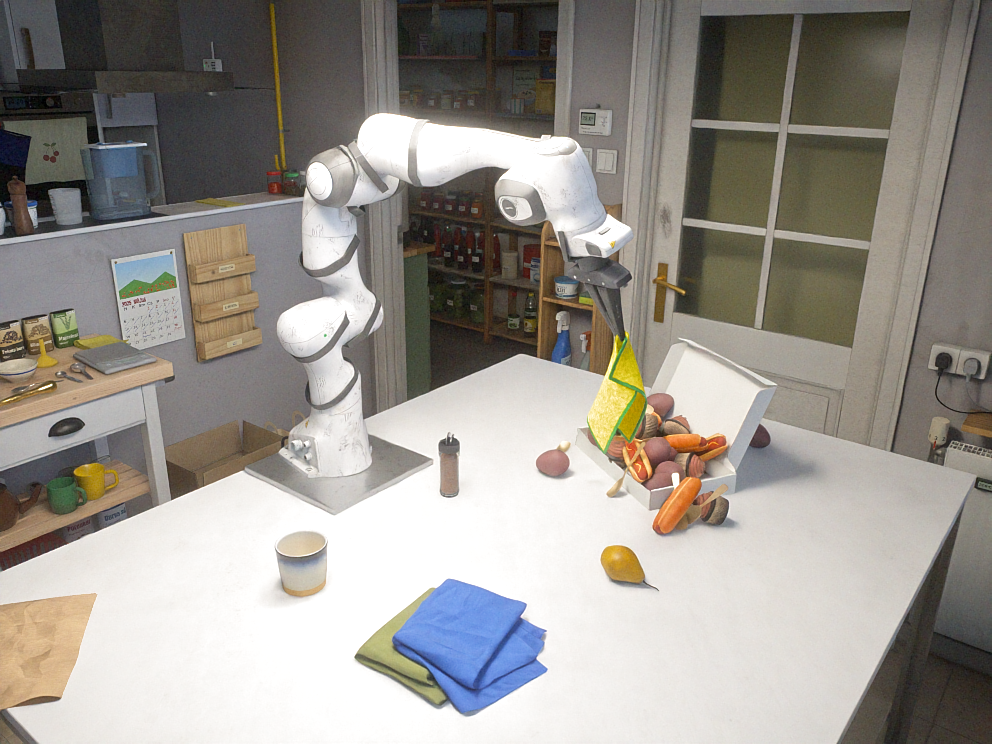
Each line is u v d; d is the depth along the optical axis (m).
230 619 1.358
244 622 1.351
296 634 1.324
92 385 2.346
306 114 3.759
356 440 1.806
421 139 1.425
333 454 1.788
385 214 3.643
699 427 1.904
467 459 1.919
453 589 1.378
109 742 1.110
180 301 3.053
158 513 1.672
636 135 2.775
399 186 1.618
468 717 1.161
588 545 1.582
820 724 1.157
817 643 1.320
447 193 5.745
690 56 2.681
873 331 2.562
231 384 3.335
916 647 2.029
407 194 4.086
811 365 2.711
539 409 2.204
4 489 2.381
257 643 1.303
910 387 2.465
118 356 2.510
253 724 1.143
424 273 4.237
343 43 3.500
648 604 1.410
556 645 1.308
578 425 2.109
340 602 1.404
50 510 2.505
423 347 4.363
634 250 2.898
